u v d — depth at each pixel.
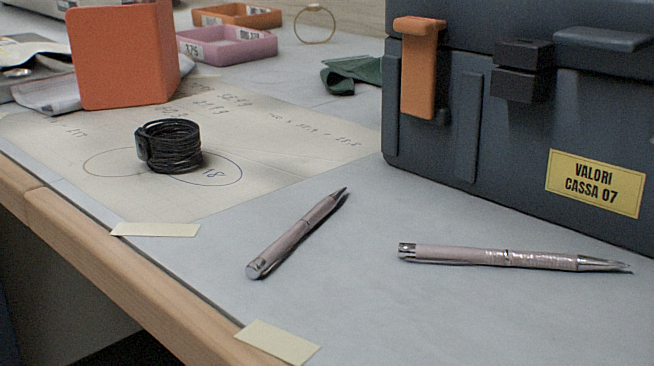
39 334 1.218
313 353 0.331
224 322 0.358
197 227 0.460
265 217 0.473
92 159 0.585
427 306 0.367
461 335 0.343
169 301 0.378
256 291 0.385
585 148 0.417
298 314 0.363
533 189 0.455
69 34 0.678
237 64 0.904
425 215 0.471
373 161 0.567
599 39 0.365
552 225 0.453
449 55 0.474
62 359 1.266
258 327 0.352
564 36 0.379
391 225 0.458
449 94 0.484
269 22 1.125
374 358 0.327
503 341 0.338
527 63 0.406
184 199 0.504
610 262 0.392
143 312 0.402
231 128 0.655
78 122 0.682
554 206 0.446
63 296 1.228
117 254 0.429
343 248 0.429
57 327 1.239
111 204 0.498
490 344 0.336
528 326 0.349
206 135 0.638
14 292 1.162
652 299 0.370
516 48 0.409
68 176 0.550
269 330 0.350
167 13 0.754
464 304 0.369
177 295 0.383
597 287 0.382
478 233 0.444
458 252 0.404
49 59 0.854
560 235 0.440
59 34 1.123
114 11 0.685
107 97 0.715
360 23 1.087
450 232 0.446
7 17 1.287
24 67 0.891
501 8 0.432
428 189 0.512
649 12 0.366
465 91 0.468
